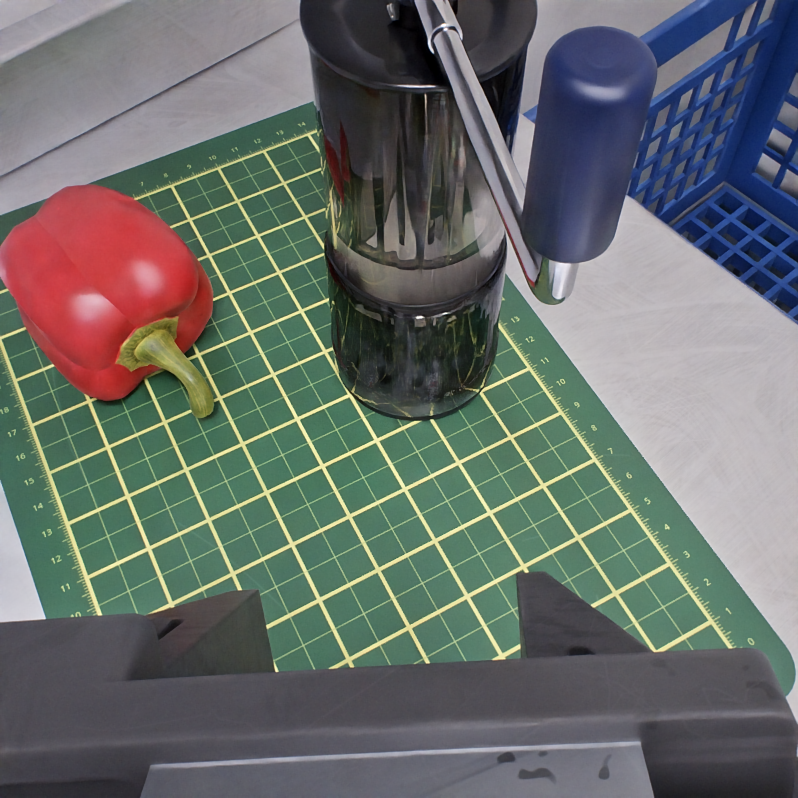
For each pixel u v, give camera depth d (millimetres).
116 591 369
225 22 521
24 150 489
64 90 482
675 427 408
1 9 458
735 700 76
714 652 80
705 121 838
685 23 689
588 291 448
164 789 77
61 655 89
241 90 525
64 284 366
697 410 413
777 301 1001
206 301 399
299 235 464
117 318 369
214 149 496
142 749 79
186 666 102
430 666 82
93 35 473
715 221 949
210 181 484
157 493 391
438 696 79
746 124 904
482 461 397
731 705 75
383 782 75
